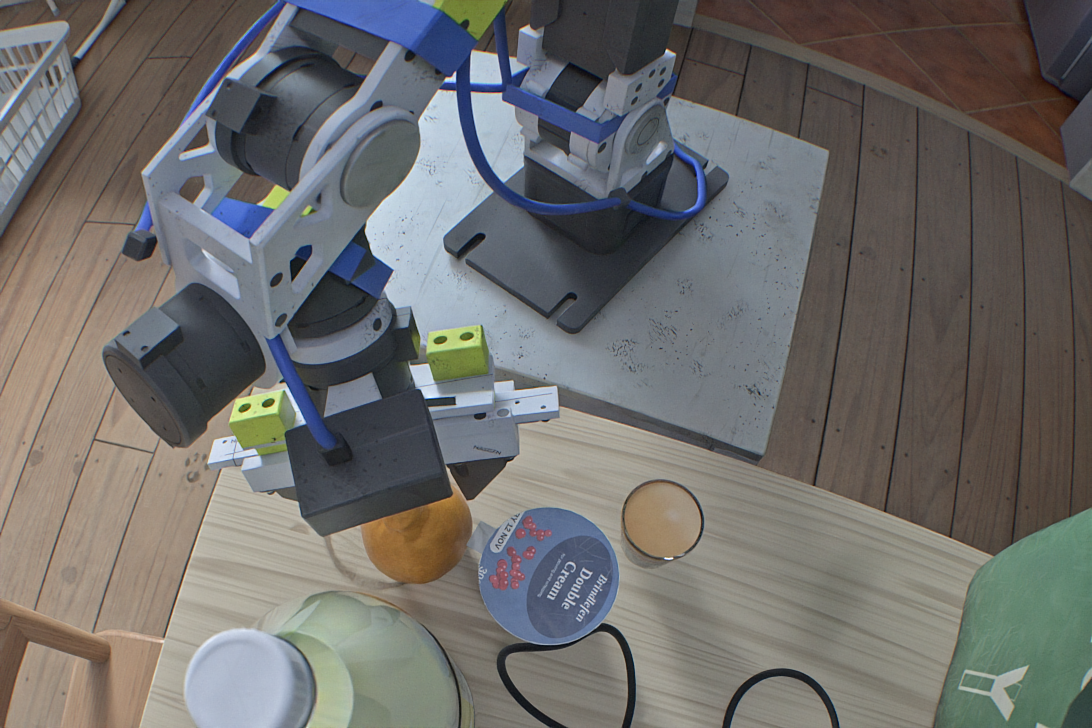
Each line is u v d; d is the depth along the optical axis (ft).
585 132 1.400
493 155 1.969
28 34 3.968
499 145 1.973
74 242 4.607
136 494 4.423
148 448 4.447
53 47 3.885
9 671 2.360
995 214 4.550
